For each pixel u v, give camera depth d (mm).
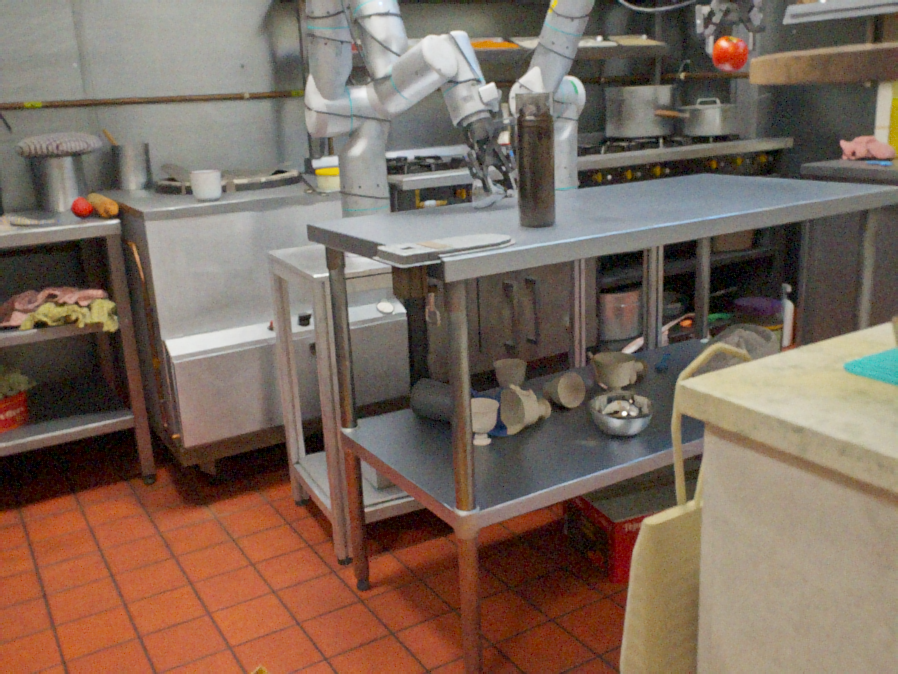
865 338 1030
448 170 3017
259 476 2827
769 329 2236
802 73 714
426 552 2307
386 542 2369
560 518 2451
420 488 1718
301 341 2624
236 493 2713
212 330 2565
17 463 3032
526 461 1812
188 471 2894
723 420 870
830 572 816
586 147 3407
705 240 2498
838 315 3176
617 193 2170
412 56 1889
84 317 2593
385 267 2126
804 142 3743
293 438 2542
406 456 1868
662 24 4166
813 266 3241
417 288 1471
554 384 2097
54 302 2614
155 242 2436
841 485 788
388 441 1954
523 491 1678
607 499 2175
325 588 2162
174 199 2654
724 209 1817
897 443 737
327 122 2161
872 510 765
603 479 1754
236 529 2484
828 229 3149
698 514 996
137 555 2368
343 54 2119
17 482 2879
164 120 3214
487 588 2126
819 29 3588
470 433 1565
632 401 1988
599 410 1984
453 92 1950
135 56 3120
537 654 1869
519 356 3097
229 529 2486
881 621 778
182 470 2904
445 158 3592
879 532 763
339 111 2159
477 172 1932
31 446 2594
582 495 2204
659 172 3285
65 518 2604
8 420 2654
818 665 848
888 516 753
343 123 2176
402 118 3704
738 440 885
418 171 2998
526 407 1925
